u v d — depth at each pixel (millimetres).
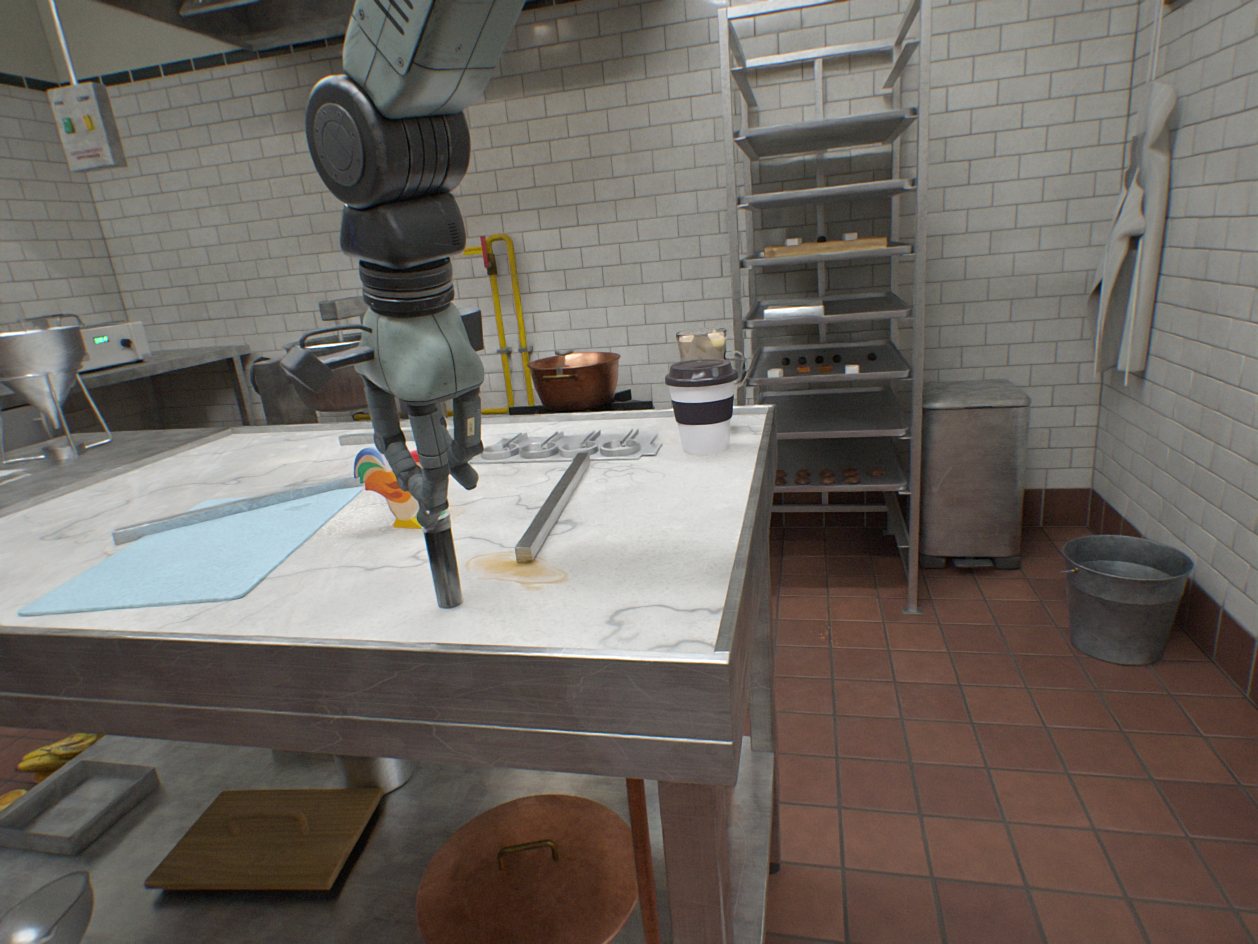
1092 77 2334
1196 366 1960
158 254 3287
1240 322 1756
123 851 1232
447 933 1011
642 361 2945
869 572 2573
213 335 3354
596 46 2627
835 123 1938
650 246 2799
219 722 606
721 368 952
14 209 2950
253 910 1092
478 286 3001
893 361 2348
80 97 2093
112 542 869
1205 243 1904
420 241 456
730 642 506
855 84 2485
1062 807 1494
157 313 3384
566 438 1129
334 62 2851
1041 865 1368
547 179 2808
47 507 1043
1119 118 2351
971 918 1279
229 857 1159
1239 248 1754
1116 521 2499
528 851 1117
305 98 2920
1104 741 1665
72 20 3038
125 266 3345
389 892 1100
